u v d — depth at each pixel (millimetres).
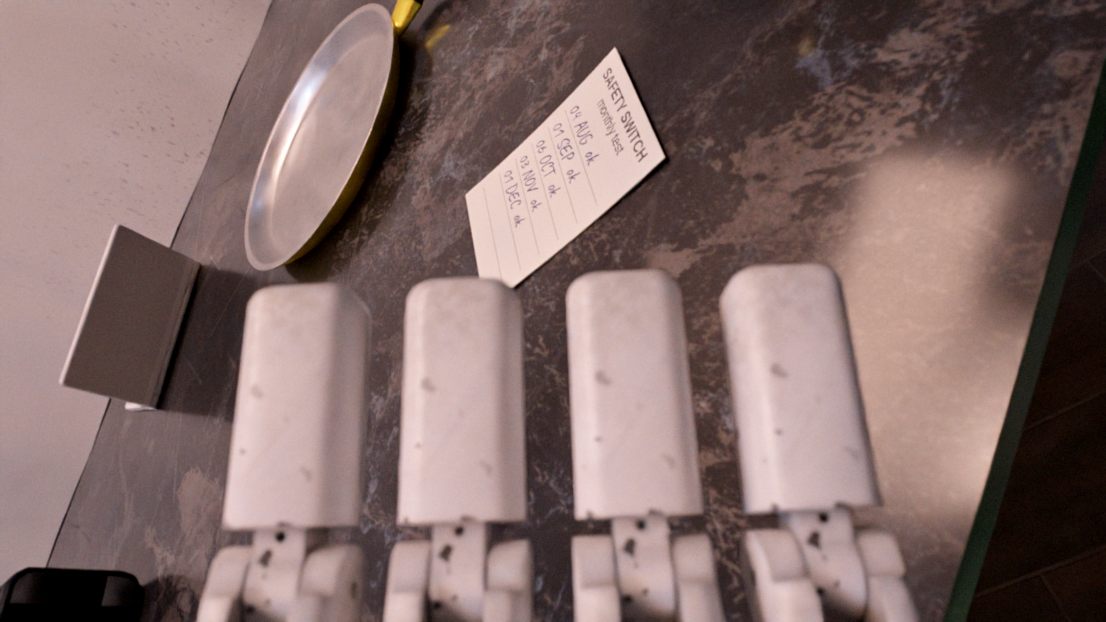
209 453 504
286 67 694
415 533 290
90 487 750
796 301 78
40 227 743
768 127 221
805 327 77
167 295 652
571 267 270
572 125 298
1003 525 795
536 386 263
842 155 198
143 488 600
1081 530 741
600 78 292
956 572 146
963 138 174
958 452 153
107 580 498
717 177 230
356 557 76
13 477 763
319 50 563
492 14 391
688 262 228
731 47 244
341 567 71
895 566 69
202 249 710
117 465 692
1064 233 156
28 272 746
